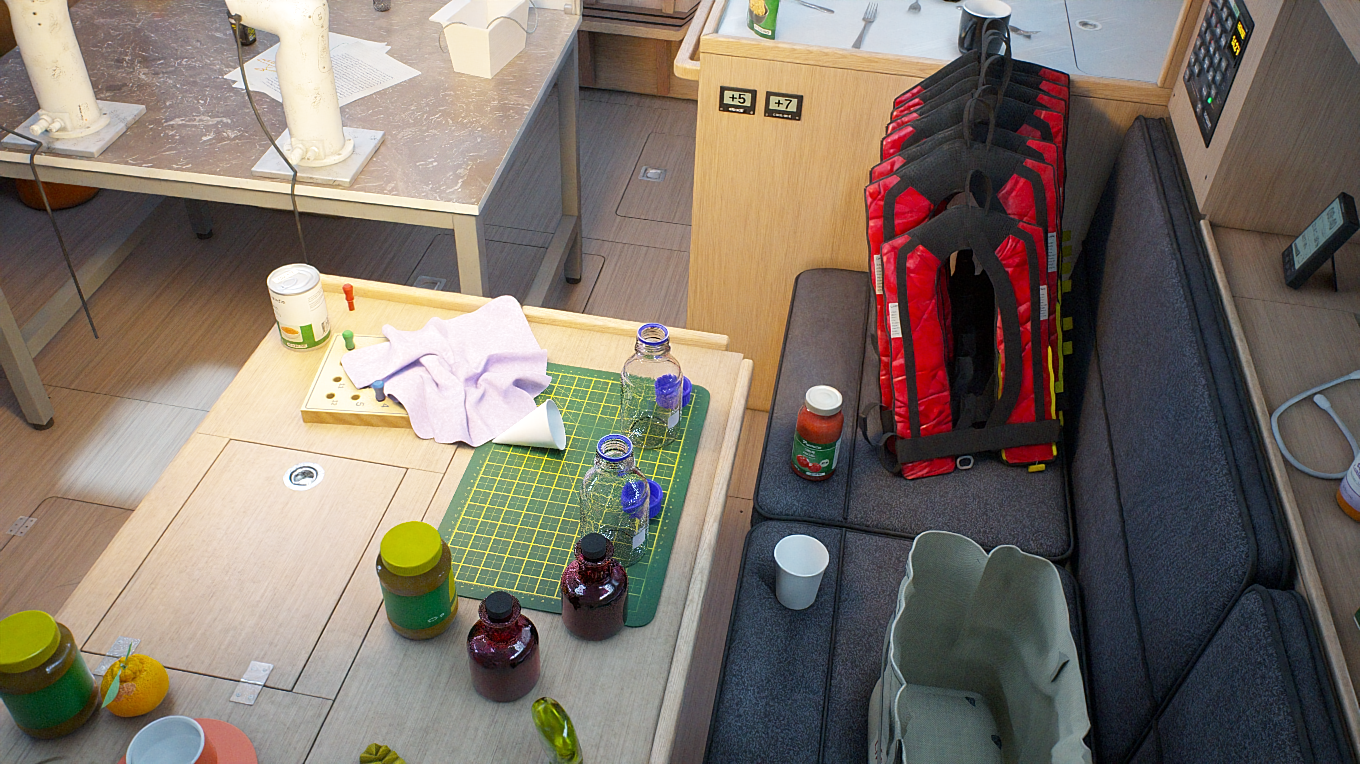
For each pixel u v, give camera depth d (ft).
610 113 12.613
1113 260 6.491
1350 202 5.343
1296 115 5.460
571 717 4.143
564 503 4.929
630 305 9.948
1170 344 5.322
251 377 5.496
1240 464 4.512
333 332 5.779
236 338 9.421
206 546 4.689
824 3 7.687
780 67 7.103
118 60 7.803
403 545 4.164
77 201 10.789
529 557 4.694
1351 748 3.591
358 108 7.399
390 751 3.992
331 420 5.251
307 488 4.951
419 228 10.751
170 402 8.804
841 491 6.270
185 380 9.003
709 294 8.327
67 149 6.808
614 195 11.315
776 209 7.762
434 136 7.155
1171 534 4.828
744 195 7.739
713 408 5.446
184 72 7.701
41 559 7.594
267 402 5.364
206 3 8.568
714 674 7.087
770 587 5.725
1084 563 5.947
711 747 5.114
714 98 7.323
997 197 6.257
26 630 3.825
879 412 6.723
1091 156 7.088
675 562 4.714
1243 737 3.845
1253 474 4.470
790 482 6.287
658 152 11.993
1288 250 5.623
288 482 4.973
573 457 5.145
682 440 5.254
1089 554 5.903
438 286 10.129
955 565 4.653
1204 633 4.414
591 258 10.472
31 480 8.134
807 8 7.613
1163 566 4.847
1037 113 6.485
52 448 8.383
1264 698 3.779
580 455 5.157
